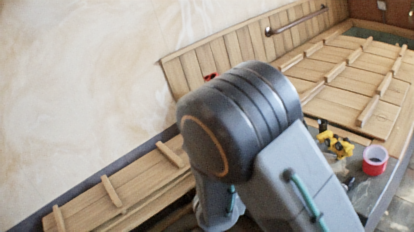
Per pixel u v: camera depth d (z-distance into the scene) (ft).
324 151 2.780
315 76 4.230
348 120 3.022
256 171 0.721
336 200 0.753
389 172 2.148
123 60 3.582
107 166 3.829
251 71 0.815
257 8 4.795
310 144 0.784
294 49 5.653
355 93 3.469
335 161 2.594
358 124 2.840
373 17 6.324
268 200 0.752
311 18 5.840
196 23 4.121
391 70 3.524
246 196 0.866
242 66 0.851
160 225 3.972
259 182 0.739
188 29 4.067
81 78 3.274
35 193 3.108
